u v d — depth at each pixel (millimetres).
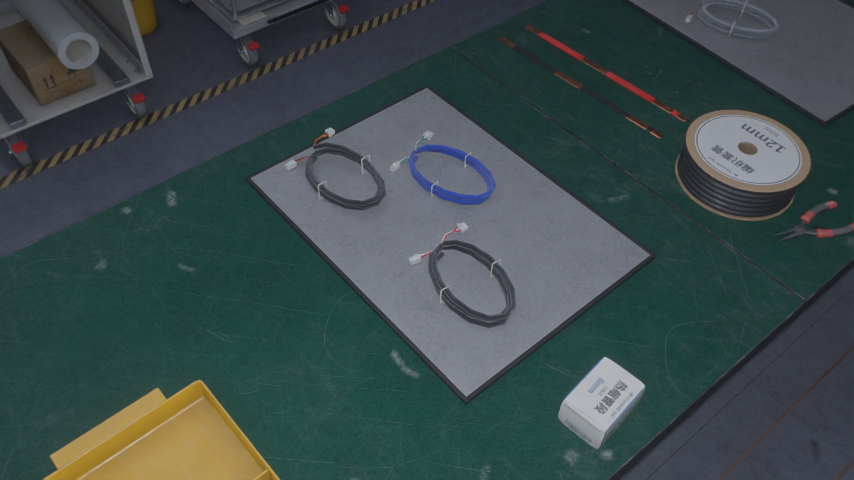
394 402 1106
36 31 2392
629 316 1217
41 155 2578
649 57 1678
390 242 1293
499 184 1391
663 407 1112
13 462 1031
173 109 2752
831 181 1434
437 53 1667
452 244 1254
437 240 1299
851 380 2082
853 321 2212
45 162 2556
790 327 2193
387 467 1041
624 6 1809
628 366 1156
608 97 1582
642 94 1585
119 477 1017
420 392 1118
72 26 2311
